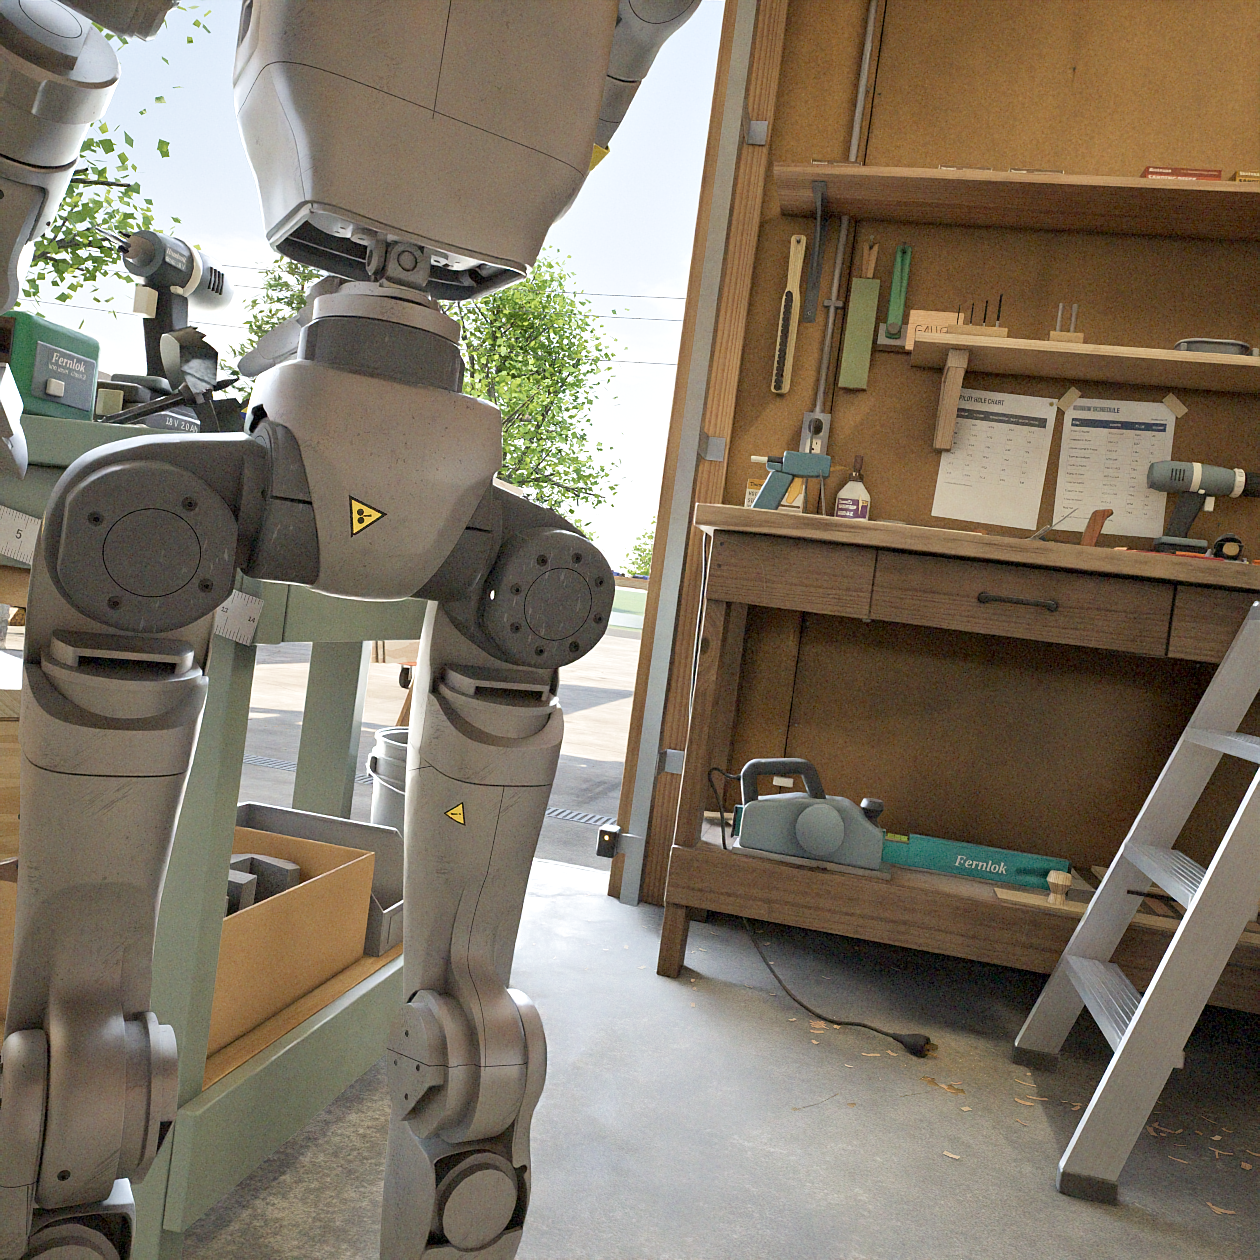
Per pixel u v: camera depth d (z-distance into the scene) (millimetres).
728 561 1924
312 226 654
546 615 668
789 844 1925
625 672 10410
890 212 2316
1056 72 2298
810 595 1893
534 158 609
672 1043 1664
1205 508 2117
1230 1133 1603
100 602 541
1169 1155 1503
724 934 2269
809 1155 1368
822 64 2401
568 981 1872
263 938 1046
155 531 545
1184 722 2235
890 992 2038
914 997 2027
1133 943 1779
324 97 548
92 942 597
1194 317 2238
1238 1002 1745
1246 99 2221
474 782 688
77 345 983
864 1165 1361
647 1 700
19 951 584
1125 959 1781
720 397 2404
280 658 7166
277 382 577
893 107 2368
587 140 630
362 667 1759
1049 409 2294
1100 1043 1912
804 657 2398
